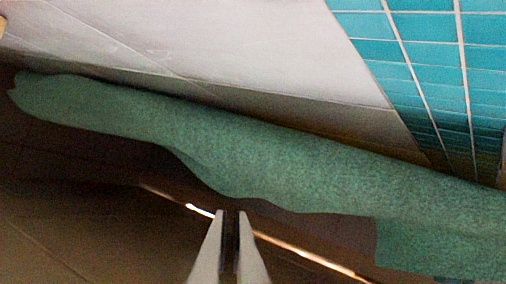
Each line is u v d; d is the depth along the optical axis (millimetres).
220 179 667
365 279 1065
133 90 729
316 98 403
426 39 201
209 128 613
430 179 462
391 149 567
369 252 1087
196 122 627
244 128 589
